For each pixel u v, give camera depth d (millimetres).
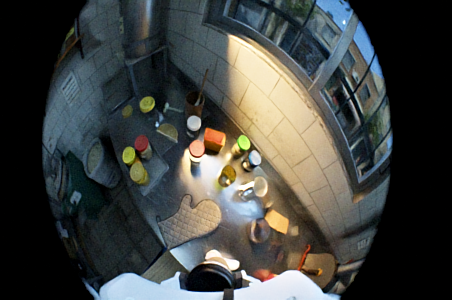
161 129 557
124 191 1037
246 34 385
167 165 496
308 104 301
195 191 505
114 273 445
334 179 300
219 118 690
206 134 616
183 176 519
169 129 571
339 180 276
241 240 451
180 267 435
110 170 840
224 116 649
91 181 649
